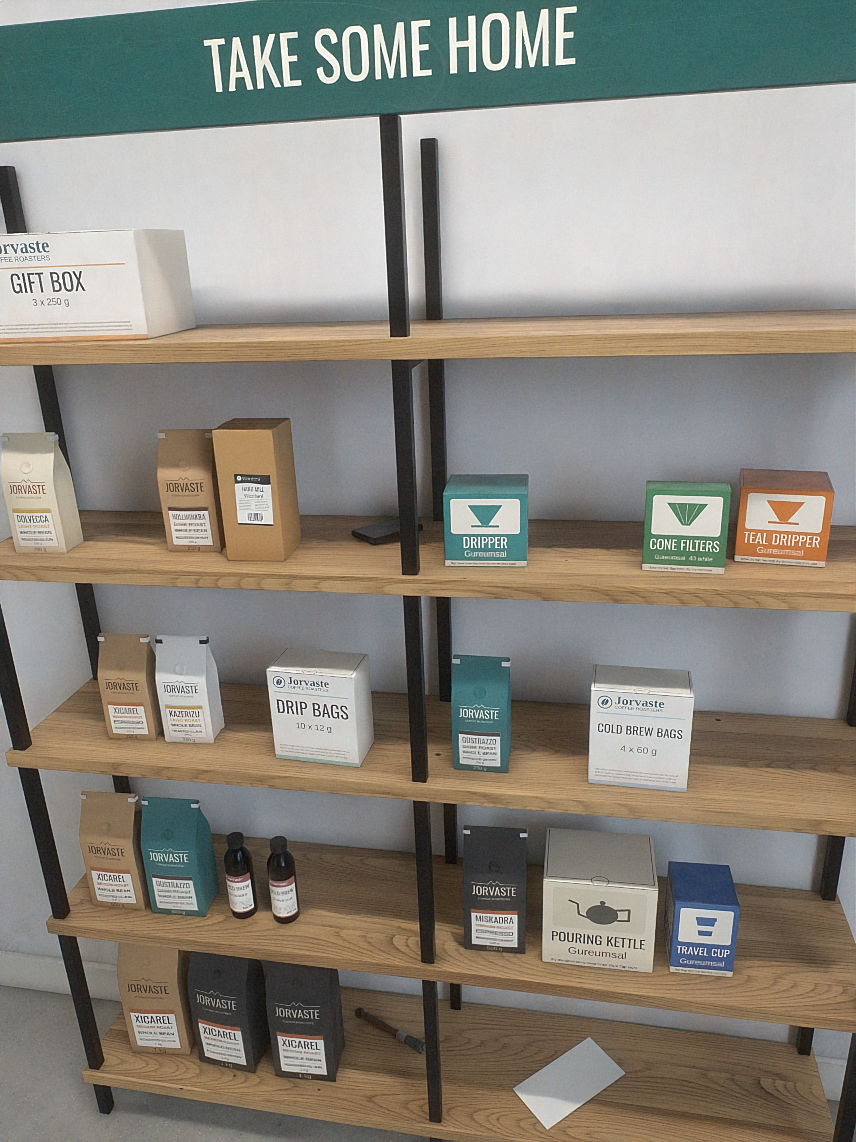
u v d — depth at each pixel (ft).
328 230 4.859
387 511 5.390
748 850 5.758
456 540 4.436
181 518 4.779
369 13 3.525
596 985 5.085
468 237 4.732
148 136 4.864
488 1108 5.852
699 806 4.530
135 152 4.908
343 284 4.949
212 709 5.274
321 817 6.338
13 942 7.450
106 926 5.686
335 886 5.960
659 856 5.906
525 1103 5.864
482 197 4.647
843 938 5.350
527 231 4.665
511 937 5.277
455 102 3.580
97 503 5.762
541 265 4.712
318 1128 6.245
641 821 5.835
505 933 5.268
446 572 4.411
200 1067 6.231
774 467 4.856
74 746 5.326
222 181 4.874
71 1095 6.567
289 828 6.431
